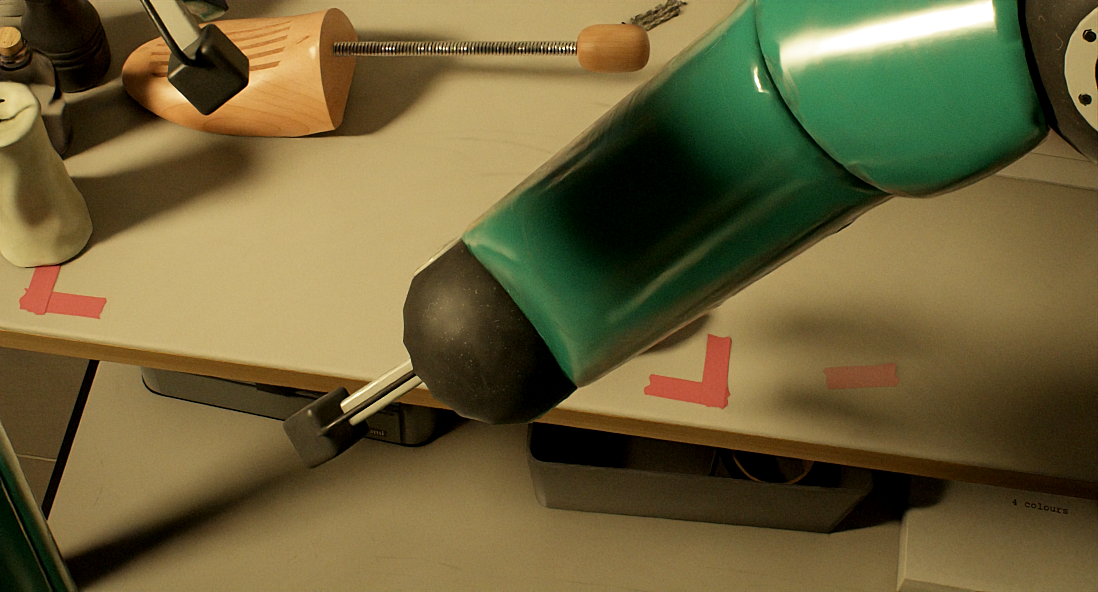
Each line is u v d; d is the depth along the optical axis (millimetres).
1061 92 397
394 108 1068
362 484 1536
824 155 453
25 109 912
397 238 1014
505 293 578
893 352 993
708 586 1504
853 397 975
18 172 922
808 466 1518
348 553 1499
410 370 708
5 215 959
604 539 1522
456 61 1092
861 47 428
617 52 988
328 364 964
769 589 1506
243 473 1535
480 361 577
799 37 440
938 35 413
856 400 974
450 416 1580
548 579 1498
